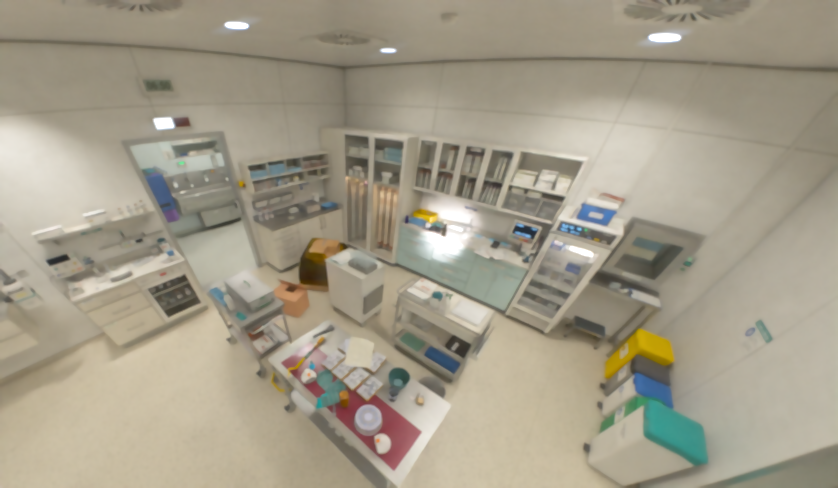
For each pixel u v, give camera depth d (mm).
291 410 2447
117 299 2691
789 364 1316
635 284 2855
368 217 4420
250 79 3088
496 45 2106
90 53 2043
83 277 2702
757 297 1785
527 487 1998
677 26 1213
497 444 2272
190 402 2521
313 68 3597
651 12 1088
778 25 984
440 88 3218
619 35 1501
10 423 2229
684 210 2287
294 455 2173
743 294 1940
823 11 821
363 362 1872
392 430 1513
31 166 2095
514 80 2686
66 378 2661
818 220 1538
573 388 2739
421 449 1430
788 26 975
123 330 2875
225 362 2927
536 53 2261
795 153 1668
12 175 2030
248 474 2043
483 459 2172
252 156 3570
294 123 3795
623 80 2147
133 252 3009
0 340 2181
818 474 982
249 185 3558
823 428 1008
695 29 1207
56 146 2159
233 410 2475
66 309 2756
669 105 2031
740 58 1526
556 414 2500
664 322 2823
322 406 1623
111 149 2459
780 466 1095
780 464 1100
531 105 2702
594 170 2621
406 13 1482
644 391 2100
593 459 2067
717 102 1833
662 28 1276
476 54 2530
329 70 3789
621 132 2333
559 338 3346
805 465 1006
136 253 3038
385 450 1372
